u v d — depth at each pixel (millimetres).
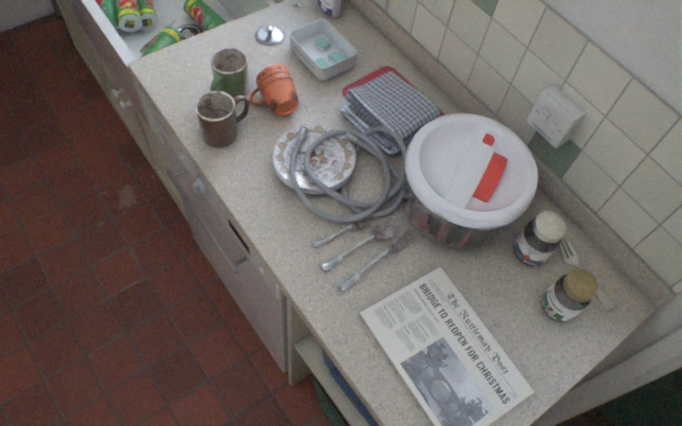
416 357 1000
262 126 1249
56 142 2257
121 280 1977
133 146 2280
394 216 1159
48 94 2383
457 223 1004
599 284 1118
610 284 1120
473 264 1117
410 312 1043
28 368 1788
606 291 1111
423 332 1025
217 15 1699
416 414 956
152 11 1693
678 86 855
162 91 1278
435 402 961
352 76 1353
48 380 1775
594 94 992
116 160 2237
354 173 1205
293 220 1133
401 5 1328
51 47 2528
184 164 1358
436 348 1011
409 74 1373
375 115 1194
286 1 1475
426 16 1273
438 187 1041
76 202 2122
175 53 1343
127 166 2227
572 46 980
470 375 991
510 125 1220
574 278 994
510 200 1033
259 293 1396
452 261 1116
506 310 1071
